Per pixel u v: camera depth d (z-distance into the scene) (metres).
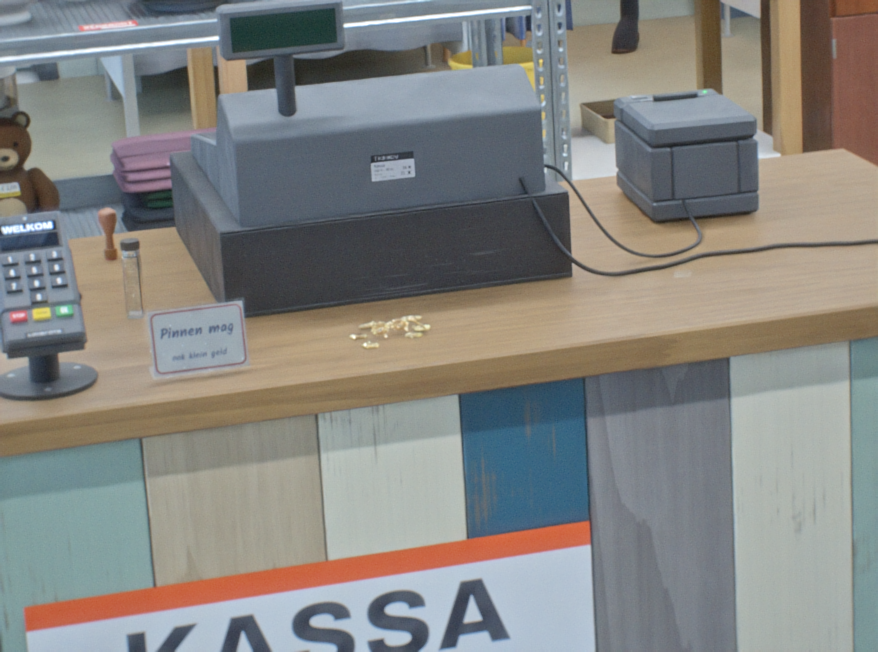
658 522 2.610
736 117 2.921
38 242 2.451
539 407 2.540
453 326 2.572
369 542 2.524
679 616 2.645
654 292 2.655
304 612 2.521
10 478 2.408
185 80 8.659
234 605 2.498
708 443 2.604
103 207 4.549
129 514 2.449
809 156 3.235
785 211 2.963
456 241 2.686
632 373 2.560
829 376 2.623
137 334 2.606
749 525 2.640
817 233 2.856
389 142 2.651
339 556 2.519
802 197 3.025
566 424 2.553
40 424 2.361
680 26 9.177
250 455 2.467
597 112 6.591
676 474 2.602
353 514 2.512
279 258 2.637
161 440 2.438
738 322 2.536
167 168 4.240
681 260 2.757
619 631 2.630
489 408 2.525
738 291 2.642
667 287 2.672
